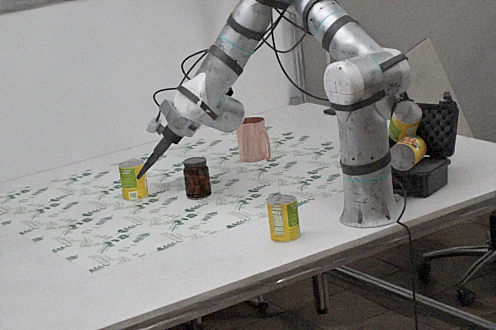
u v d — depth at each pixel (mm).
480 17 5702
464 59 5698
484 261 4658
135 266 3002
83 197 3614
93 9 3948
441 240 5280
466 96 5747
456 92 5709
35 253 3177
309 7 3182
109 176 3801
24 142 3895
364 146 3039
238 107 3395
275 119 4270
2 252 3214
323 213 3233
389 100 5506
